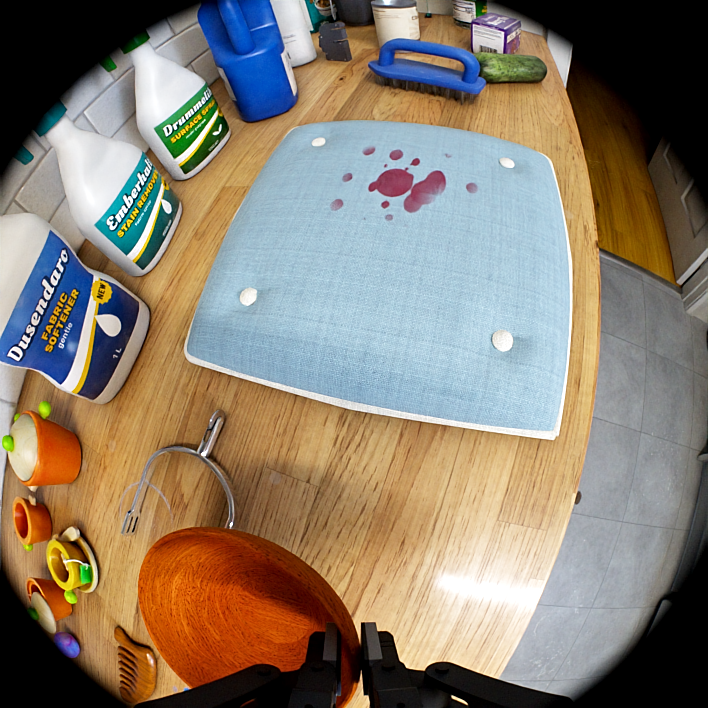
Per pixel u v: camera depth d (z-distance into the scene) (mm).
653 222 1205
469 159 268
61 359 223
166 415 287
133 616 236
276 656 156
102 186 230
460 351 225
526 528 218
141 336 304
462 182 261
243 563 169
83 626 236
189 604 162
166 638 141
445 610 210
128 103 339
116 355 278
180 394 290
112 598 244
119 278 347
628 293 1140
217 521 254
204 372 292
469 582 214
